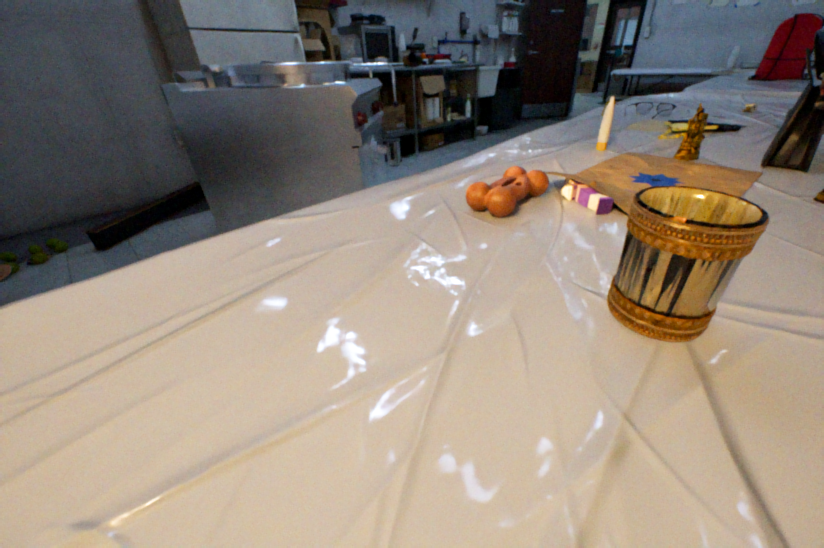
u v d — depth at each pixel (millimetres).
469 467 188
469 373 243
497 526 163
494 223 465
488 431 206
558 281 340
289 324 296
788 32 2347
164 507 175
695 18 4561
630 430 202
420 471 186
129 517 171
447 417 213
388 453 195
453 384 235
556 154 781
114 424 216
